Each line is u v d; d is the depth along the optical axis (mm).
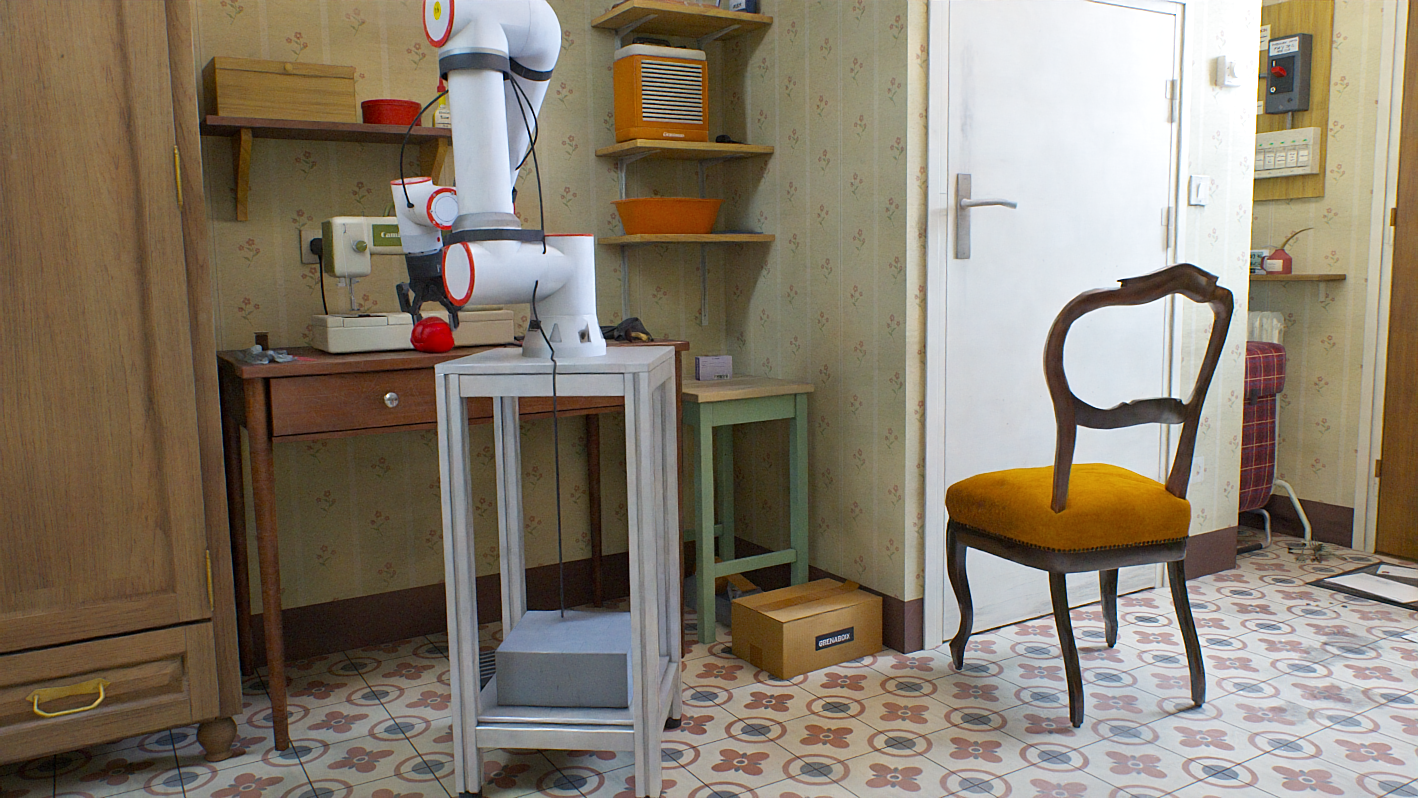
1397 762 1927
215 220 2358
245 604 2425
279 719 2046
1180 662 2424
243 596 2417
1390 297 3188
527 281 1786
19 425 1768
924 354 2444
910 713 2176
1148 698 2229
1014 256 2562
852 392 2594
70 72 1756
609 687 1859
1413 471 3169
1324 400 3378
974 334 2520
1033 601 2717
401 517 2637
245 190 2338
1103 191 2702
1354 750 1977
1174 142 2823
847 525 2654
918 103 2363
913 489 2467
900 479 2467
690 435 3042
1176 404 2063
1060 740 2041
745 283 2967
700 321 3022
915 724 2124
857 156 2508
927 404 2453
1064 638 2104
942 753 1996
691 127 2715
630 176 2866
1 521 1768
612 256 2862
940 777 1903
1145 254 2809
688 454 3045
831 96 2574
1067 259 2658
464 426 1778
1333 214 3309
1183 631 2196
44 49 1735
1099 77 2653
